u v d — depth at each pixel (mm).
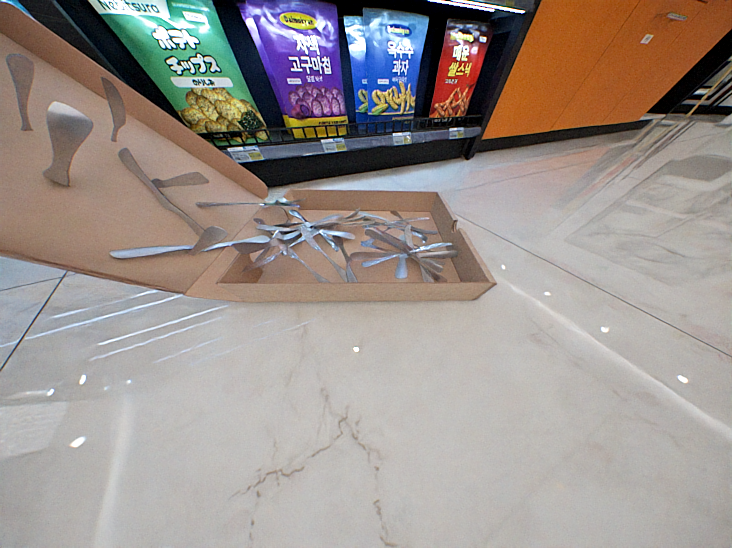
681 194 581
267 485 160
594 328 263
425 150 729
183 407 197
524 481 162
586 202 539
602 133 1231
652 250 386
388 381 215
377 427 187
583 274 337
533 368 226
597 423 190
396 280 317
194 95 384
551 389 210
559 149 963
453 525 146
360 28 473
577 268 348
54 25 266
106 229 223
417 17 442
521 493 157
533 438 181
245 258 275
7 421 188
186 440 179
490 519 148
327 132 518
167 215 278
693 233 431
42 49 238
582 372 223
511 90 655
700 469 167
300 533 143
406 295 270
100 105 271
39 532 142
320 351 239
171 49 332
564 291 309
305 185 616
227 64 375
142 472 164
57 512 149
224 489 158
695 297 302
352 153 621
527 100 716
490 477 163
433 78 763
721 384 215
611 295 304
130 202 251
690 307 288
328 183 629
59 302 289
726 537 142
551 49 599
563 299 298
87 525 145
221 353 236
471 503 153
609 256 372
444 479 162
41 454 172
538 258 367
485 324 266
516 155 880
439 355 236
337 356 234
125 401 201
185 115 408
